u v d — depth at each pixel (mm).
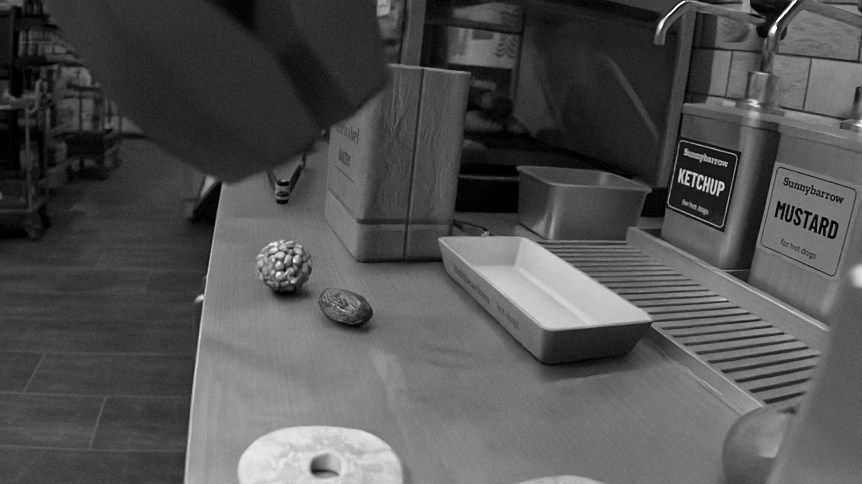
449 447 304
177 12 121
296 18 140
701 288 552
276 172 944
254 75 135
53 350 1998
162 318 2404
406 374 374
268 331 410
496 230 736
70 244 3104
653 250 640
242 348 381
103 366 1963
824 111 665
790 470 112
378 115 530
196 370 346
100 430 1613
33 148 3757
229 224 645
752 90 583
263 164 146
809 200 464
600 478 286
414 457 292
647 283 551
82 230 3362
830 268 441
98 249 3087
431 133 555
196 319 710
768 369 389
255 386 339
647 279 563
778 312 469
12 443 1449
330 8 144
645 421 342
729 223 564
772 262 505
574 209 695
